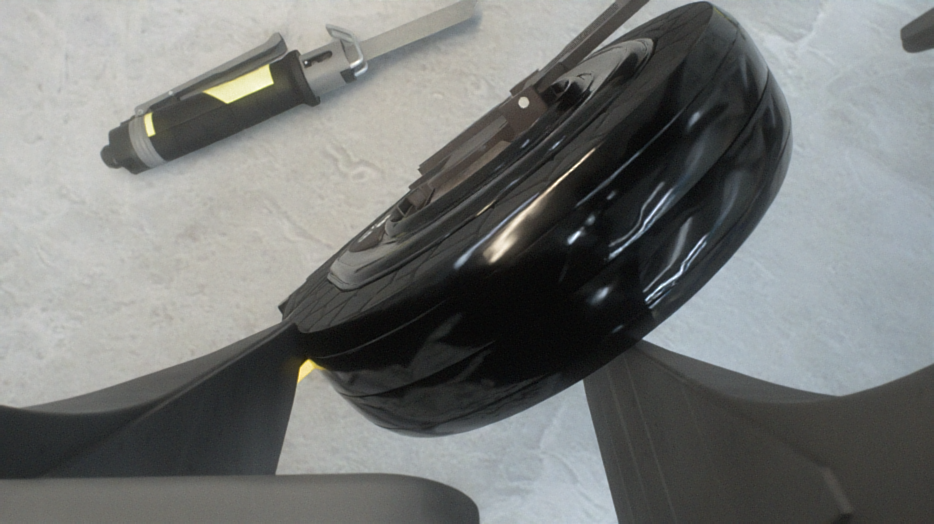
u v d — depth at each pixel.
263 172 0.380
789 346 0.386
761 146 0.111
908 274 0.386
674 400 0.095
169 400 0.083
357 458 0.384
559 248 0.099
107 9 0.377
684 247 0.103
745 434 0.075
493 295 0.102
